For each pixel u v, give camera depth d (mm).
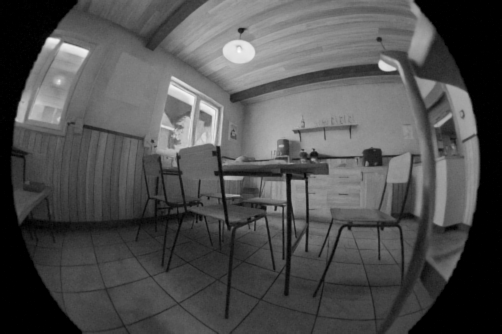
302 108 2884
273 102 3271
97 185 1139
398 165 643
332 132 2520
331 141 2519
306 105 2840
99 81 1066
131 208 1462
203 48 1828
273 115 3239
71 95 840
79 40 686
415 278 82
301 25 1337
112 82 1207
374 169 1735
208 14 1243
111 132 1275
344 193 1950
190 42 1682
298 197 2335
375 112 2074
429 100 1078
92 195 1080
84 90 934
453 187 615
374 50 1349
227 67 2291
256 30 1509
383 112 1984
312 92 2784
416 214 1334
